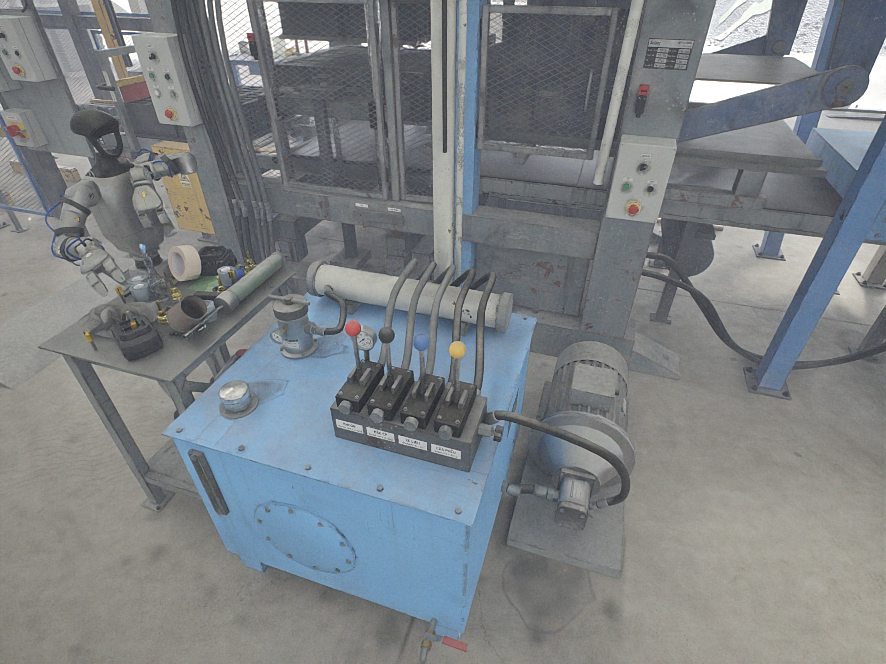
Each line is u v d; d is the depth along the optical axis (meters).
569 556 1.713
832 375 2.552
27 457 2.104
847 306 3.071
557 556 1.733
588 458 1.738
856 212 1.904
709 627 1.576
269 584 1.679
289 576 1.701
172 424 1.317
